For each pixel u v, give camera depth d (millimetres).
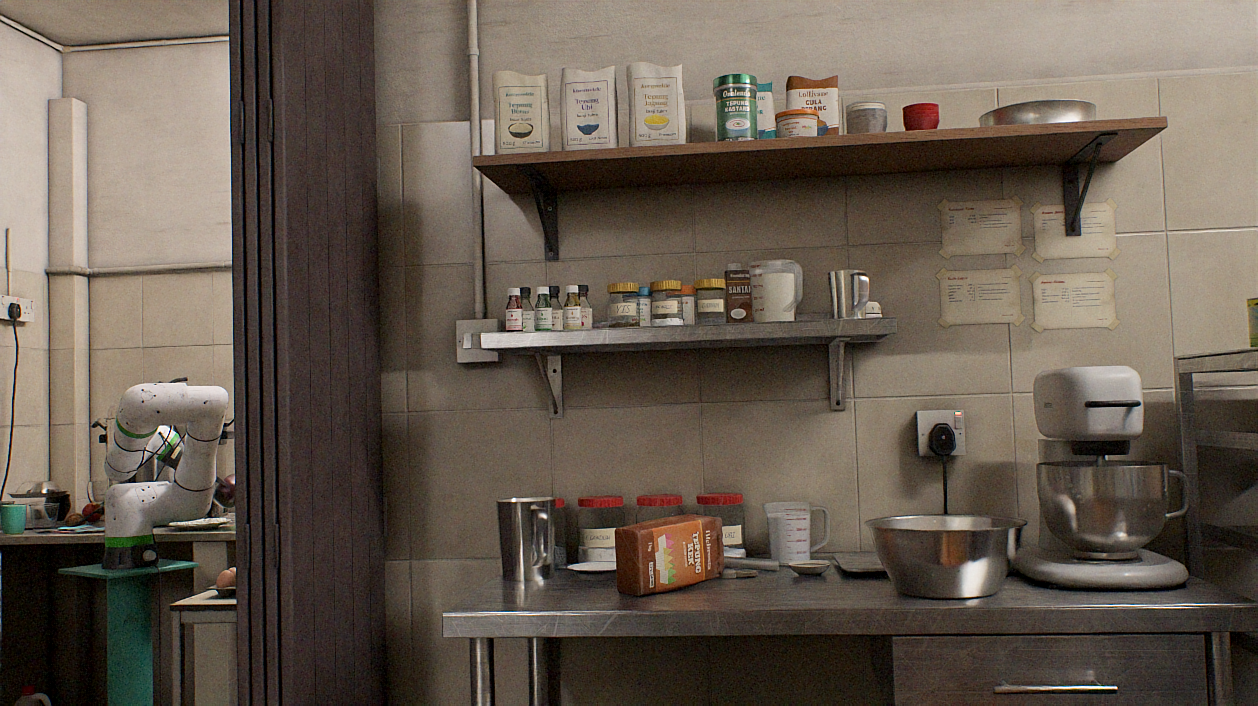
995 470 2241
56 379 4647
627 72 2128
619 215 2352
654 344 2317
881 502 2263
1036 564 1883
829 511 2274
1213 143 2223
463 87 2409
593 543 2208
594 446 2335
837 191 2303
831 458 2278
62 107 4708
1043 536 2059
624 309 2124
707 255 2327
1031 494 2231
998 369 2249
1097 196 2243
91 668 4681
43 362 4620
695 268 2330
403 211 2407
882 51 2311
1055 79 2269
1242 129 2218
